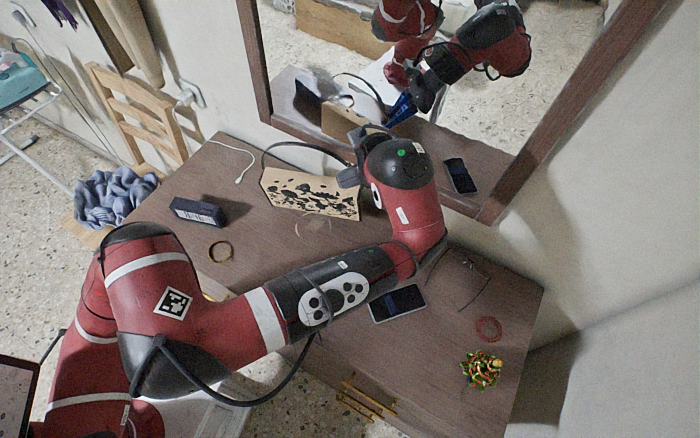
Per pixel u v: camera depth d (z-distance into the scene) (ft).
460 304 3.178
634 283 2.768
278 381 5.377
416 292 3.188
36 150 7.530
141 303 1.397
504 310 3.164
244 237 3.453
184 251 1.729
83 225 4.739
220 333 1.428
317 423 5.109
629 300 2.932
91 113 6.059
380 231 3.540
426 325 3.071
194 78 3.717
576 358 3.401
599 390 2.871
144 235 1.503
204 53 3.327
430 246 1.829
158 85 3.693
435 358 2.932
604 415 2.683
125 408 2.247
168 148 4.660
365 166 2.082
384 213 3.652
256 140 4.014
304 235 3.487
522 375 4.328
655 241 2.398
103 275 1.476
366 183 2.199
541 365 3.994
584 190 2.381
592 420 2.781
